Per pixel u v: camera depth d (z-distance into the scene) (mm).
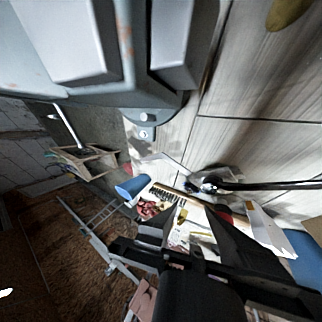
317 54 74
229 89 108
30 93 83
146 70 57
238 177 131
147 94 67
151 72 63
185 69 56
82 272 2364
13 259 2087
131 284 2259
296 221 153
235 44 89
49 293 2051
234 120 121
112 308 1956
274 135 110
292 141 106
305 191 125
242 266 63
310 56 75
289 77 85
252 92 100
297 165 115
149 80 61
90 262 2536
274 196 148
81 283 2210
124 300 2053
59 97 90
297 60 79
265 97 98
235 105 113
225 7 81
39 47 57
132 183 247
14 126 2984
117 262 2415
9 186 3419
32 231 3064
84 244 2873
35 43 57
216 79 108
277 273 59
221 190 143
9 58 68
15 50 67
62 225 3300
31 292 1824
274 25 73
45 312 1726
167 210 121
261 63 88
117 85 58
